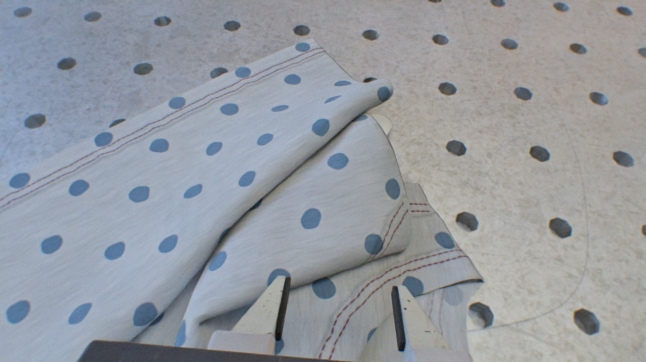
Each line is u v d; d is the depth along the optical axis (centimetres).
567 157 25.9
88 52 29.2
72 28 30.5
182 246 19.5
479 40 31.6
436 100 28.1
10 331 19.0
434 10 33.3
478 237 22.7
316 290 19.1
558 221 23.8
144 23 31.1
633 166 25.7
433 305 20.5
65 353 17.3
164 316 19.6
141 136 25.2
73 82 27.6
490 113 27.6
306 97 26.6
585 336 20.1
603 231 23.2
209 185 22.1
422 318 14.8
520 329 20.2
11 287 20.1
